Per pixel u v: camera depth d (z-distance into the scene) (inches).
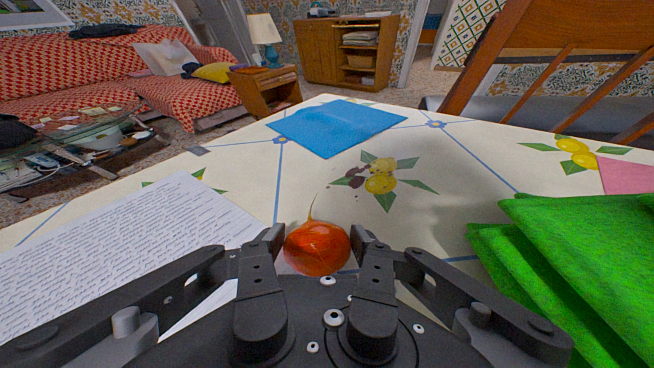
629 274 2.93
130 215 7.95
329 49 83.00
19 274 6.33
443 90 86.77
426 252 3.79
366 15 66.91
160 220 7.66
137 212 8.05
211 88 61.90
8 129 36.35
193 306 2.93
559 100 33.59
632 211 3.84
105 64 72.87
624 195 4.19
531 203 4.01
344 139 11.27
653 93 53.51
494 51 12.25
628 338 2.39
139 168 55.82
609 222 3.67
